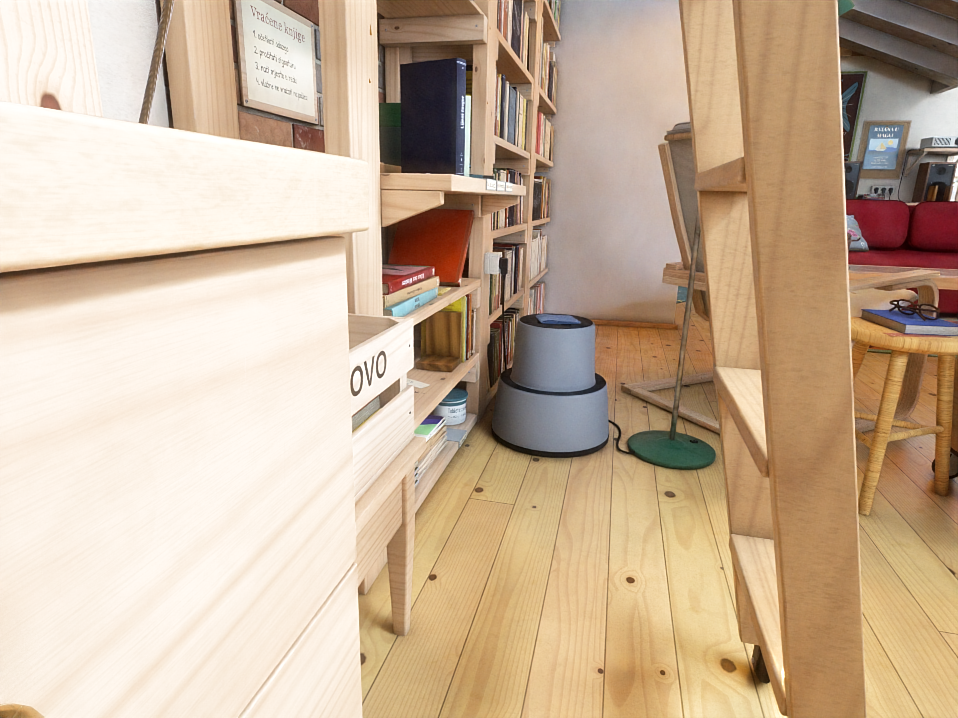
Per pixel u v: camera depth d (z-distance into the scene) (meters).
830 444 0.484
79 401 0.168
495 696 0.886
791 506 0.505
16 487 0.152
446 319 1.729
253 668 0.269
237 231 0.209
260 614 0.271
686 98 3.199
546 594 1.118
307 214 0.255
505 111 2.058
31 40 0.405
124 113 0.864
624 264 3.489
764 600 0.725
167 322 0.199
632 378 2.501
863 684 0.531
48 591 0.164
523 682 0.913
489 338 2.033
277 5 1.196
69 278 0.162
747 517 0.860
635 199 3.382
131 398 0.187
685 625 1.045
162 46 0.399
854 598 0.512
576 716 0.855
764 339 0.476
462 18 1.606
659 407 2.155
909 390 2.075
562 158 3.396
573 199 3.444
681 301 4.454
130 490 0.189
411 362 0.900
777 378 0.481
